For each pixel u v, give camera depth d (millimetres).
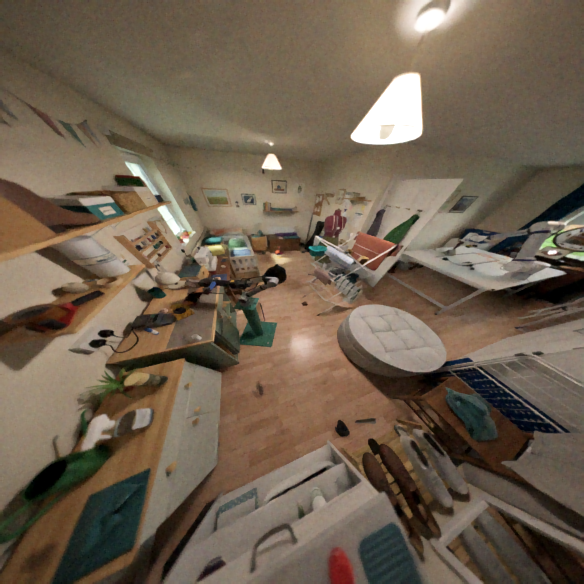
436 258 2293
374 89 786
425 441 836
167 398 675
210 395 1028
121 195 832
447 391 1007
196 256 1568
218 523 697
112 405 645
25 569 371
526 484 659
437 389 1014
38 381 510
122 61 690
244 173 2784
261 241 3727
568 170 2297
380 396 1279
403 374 1200
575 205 2261
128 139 1290
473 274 1879
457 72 649
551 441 740
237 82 790
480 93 773
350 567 354
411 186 1738
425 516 668
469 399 920
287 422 1110
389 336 1337
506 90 741
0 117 576
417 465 771
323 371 1433
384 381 1382
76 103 930
